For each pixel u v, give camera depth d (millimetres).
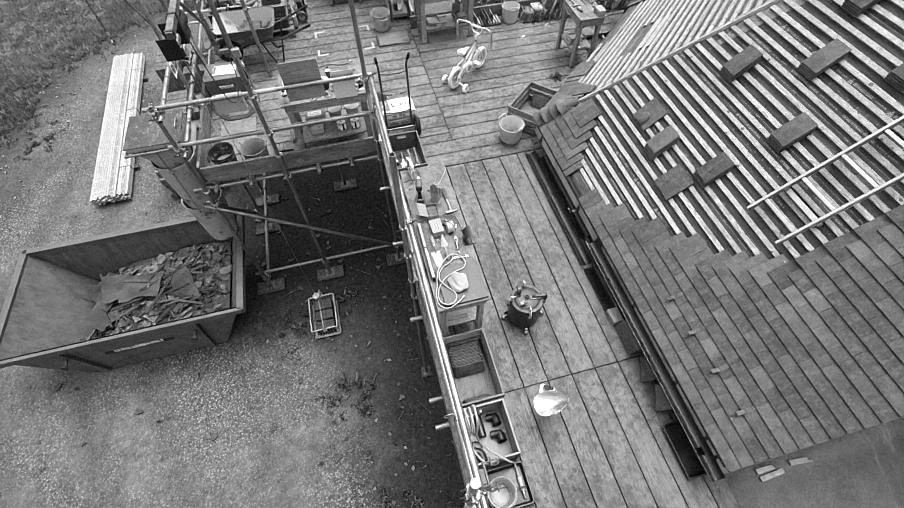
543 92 6472
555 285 4696
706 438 3578
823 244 3334
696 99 4312
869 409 2953
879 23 3527
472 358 4076
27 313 6282
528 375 4163
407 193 4351
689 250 3962
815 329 3238
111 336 5870
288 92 4884
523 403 4022
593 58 6196
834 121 3539
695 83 4388
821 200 3372
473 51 6436
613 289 4422
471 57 6465
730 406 3454
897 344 2943
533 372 4179
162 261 7149
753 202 3757
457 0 6959
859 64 3542
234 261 6956
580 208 4912
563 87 5840
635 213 4444
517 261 4862
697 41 4466
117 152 9016
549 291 4656
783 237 3462
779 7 4054
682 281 3922
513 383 4122
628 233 4367
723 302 3668
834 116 3539
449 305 3658
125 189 8499
